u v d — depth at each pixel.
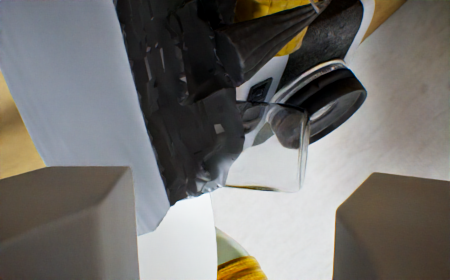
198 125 0.174
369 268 0.071
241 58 0.161
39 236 0.079
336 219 0.085
